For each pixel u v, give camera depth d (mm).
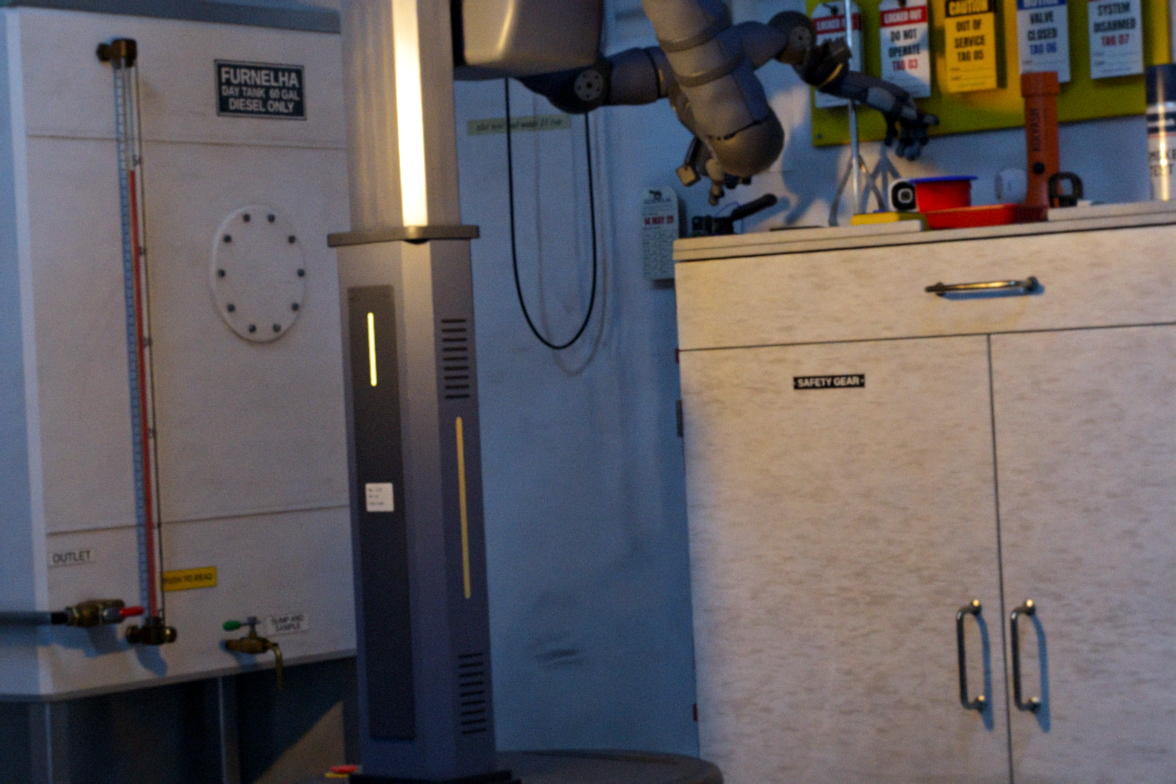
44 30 4483
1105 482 3860
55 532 4457
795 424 4130
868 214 4120
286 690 5176
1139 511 3833
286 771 5181
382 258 3683
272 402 4826
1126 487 3843
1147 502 3827
